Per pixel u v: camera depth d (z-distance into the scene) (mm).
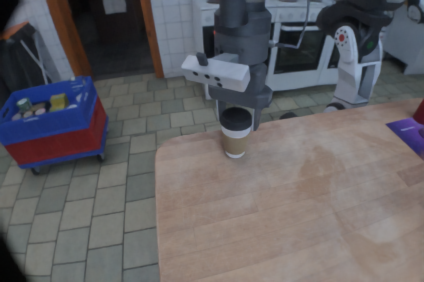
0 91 1687
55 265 1012
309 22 1793
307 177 442
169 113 1988
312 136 533
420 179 436
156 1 1916
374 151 498
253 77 345
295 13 1712
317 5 1705
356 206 393
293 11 1695
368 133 544
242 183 430
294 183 431
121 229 1194
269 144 510
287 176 444
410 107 639
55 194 1334
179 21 2095
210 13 1556
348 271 310
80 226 1189
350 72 818
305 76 2181
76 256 1063
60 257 1048
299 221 373
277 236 354
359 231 357
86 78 1456
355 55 775
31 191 1336
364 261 320
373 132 547
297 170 455
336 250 335
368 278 300
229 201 400
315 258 327
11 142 1172
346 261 321
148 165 1540
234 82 269
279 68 2036
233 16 263
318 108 2079
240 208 391
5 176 1406
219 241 347
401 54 2683
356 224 367
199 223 369
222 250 337
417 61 2512
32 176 1427
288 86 2213
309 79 2221
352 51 777
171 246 339
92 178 1443
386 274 302
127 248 1118
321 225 367
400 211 382
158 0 1915
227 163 466
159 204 393
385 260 318
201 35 1698
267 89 383
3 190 1315
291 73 2112
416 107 641
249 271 314
